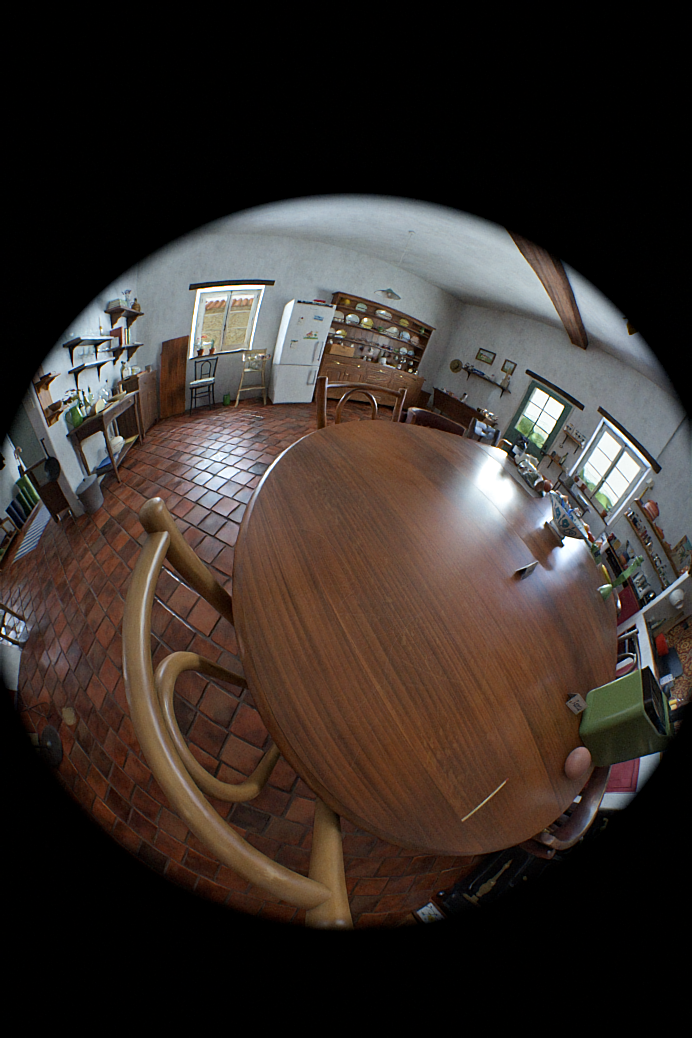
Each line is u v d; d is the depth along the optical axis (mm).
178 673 141
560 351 1045
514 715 212
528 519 600
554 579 444
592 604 468
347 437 549
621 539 1428
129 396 883
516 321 1291
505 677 250
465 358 2769
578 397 1291
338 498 380
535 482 815
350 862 276
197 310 1003
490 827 87
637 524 1085
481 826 93
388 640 254
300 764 151
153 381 1380
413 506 422
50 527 595
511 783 137
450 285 1231
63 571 567
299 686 201
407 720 199
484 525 463
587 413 1293
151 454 1498
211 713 649
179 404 2059
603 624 430
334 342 2471
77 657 409
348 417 2780
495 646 279
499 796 125
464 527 431
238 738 626
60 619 423
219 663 794
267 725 173
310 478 398
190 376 1882
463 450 796
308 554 298
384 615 272
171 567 965
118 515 1006
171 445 1630
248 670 200
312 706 191
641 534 995
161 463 1434
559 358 1153
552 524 641
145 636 105
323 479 404
